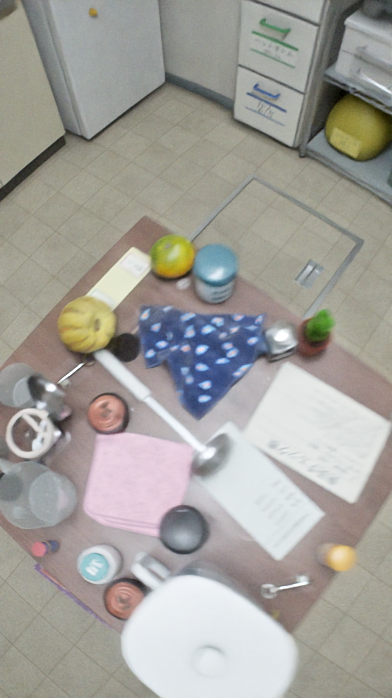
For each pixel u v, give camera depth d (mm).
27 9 1213
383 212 1660
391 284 1551
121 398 673
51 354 737
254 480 664
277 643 365
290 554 627
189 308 759
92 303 672
